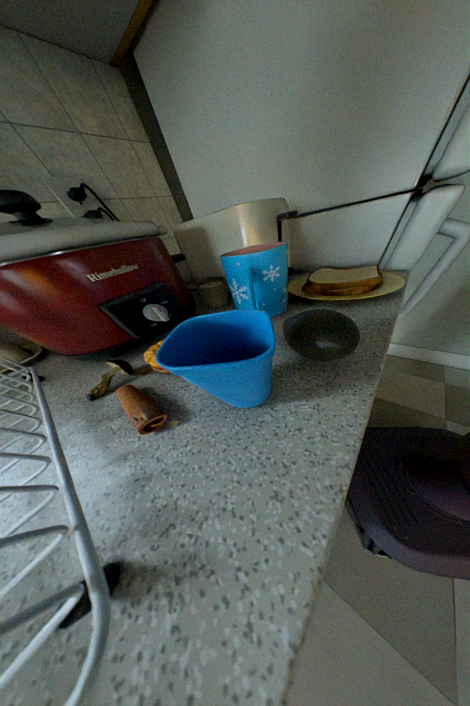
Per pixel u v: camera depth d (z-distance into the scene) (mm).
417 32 175
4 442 163
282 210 273
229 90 270
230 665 60
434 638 403
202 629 66
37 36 246
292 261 440
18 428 175
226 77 262
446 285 722
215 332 124
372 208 291
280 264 206
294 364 175
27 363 290
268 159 310
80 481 120
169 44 265
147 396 177
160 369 195
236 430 129
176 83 295
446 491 390
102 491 113
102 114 317
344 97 224
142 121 365
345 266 384
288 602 68
